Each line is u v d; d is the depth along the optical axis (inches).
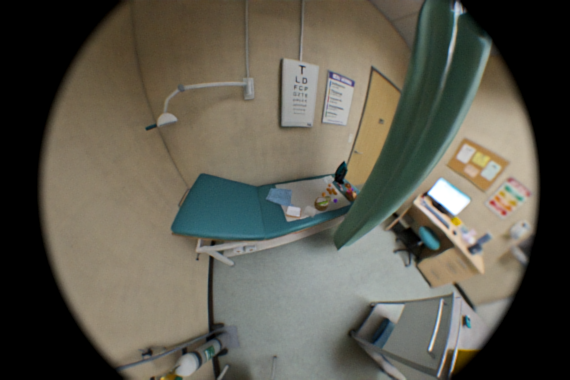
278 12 9.97
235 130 30.21
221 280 33.43
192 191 24.65
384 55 20.77
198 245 25.07
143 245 11.54
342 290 32.08
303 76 23.78
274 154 40.78
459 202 19.09
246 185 41.60
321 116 36.09
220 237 20.96
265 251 46.82
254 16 9.76
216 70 17.11
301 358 13.22
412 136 10.94
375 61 22.97
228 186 35.21
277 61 20.33
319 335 19.40
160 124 12.67
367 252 44.40
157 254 14.42
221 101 23.14
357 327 19.38
